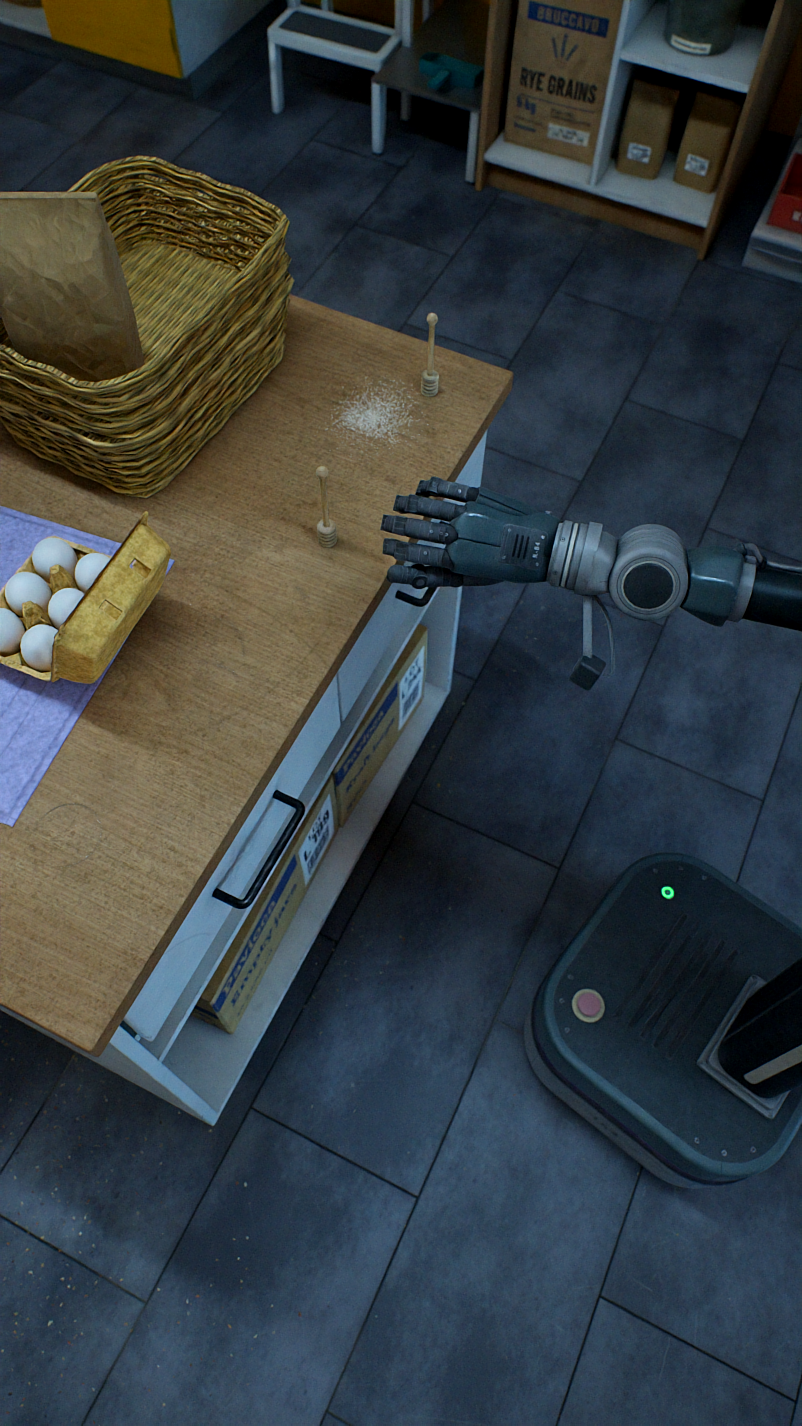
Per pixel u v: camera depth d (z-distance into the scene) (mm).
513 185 2771
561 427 2338
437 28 2818
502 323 2516
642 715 1951
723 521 2204
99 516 1079
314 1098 1584
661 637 2044
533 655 2015
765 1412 1391
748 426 2353
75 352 1002
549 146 2681
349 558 1058
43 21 2985
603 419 2354
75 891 868
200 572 1044
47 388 968
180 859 885
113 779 922
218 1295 1446
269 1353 1412
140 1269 1460
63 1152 1536
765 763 1904
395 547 886
